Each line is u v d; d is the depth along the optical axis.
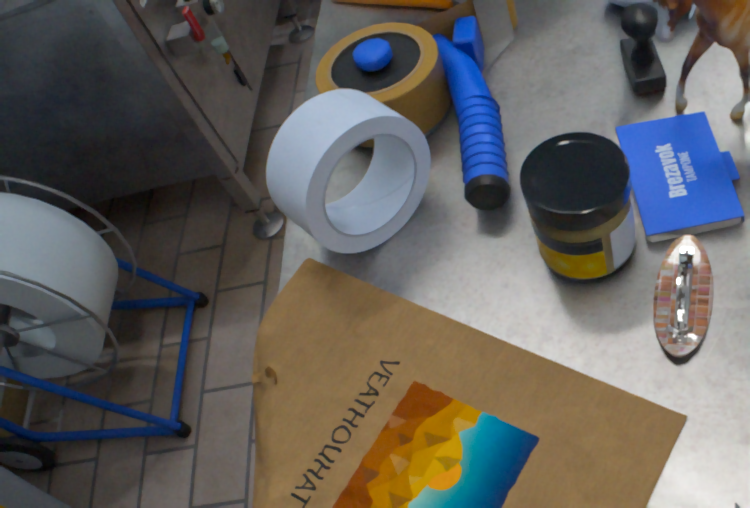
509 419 0.452
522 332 0.486
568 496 0.428
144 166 1.350
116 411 1.206
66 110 1.176
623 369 0.472
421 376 0.466
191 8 1.227
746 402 0.461
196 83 1.284
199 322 1.470
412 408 0.455
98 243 1.139
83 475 1.284
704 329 0.483
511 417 0.453
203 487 1.285
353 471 0.433
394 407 0.455
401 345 0.478
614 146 0.462
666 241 0.524
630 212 0.476
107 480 1.282
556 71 0.616
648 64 0.595
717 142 0.574
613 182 0.447
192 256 1.559
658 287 0.501
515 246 0.521
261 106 1.807
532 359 0.473
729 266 0.514
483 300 0.498
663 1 0.453
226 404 1.374
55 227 1.048
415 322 0.487
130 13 1.065
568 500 0.427
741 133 0.579
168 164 1.365
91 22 1.047
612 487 0.431
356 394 0.459
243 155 1.477
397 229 0.526
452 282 0.505
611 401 0.459
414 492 0.427
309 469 0.432
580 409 0.456
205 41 1.333
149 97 1.215
